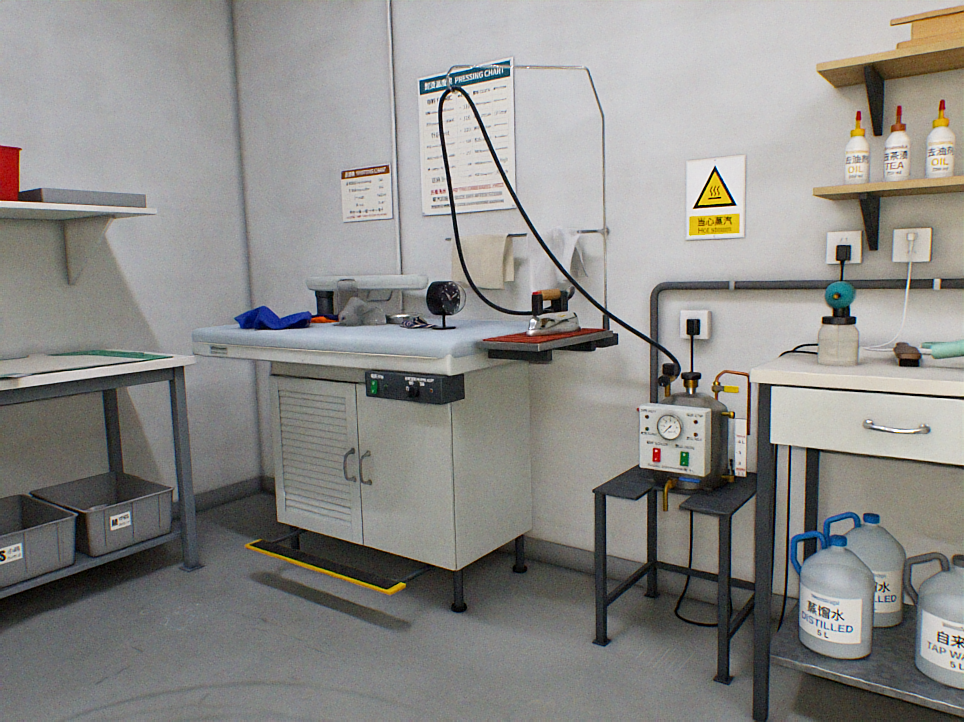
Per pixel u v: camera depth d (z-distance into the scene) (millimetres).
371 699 1887
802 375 1587
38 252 2813
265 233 3473
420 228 2910
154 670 2054
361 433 2471
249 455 3639
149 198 3158
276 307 3488
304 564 2403
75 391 2386
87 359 2588
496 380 2428
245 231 3556
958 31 1701
